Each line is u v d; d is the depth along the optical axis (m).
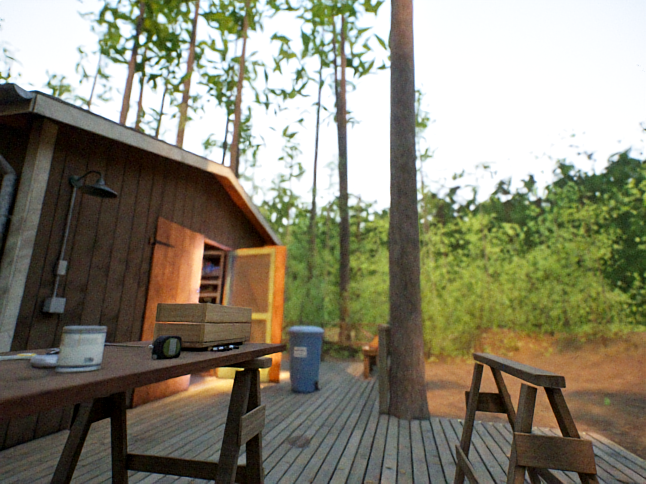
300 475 2.092
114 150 3.436
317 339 4.570
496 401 1.911
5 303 2.470
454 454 2.501
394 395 3.486
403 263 3.642
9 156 2.793
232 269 5.652
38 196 2.703
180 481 1.998
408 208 3.738
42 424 2.718
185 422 3.098
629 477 2.276
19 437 2.565
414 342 3.502
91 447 2.504
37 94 2.436
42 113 2.461
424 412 3.377
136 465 1.654
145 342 1.763
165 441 2.625
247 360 1.427
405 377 3.439
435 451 2.544
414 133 3.945
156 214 3.982
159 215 4.030
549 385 1.195
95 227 3.198
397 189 3.798
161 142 3.639
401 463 2.308
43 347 2.729
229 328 1.549
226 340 1.522
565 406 1.223
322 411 3.552
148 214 3.859
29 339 2.633
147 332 3.768
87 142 3.149
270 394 4.286
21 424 2.578
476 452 2.557
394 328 3.600
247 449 1.494
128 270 3.559
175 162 4.346
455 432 3.015
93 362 0.834
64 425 2.885
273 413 3.433
